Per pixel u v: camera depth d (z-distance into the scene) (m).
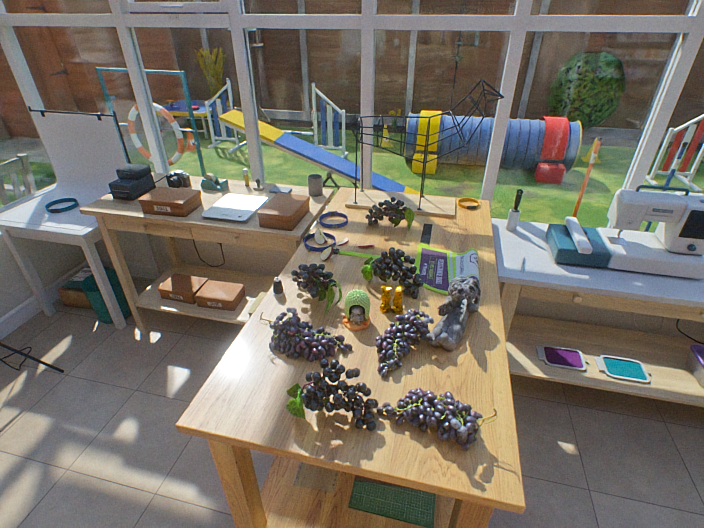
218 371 1.098
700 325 2.205
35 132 6.212
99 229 2.234
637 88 5.881
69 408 2.052
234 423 0.960
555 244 1.745
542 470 1.776
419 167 4.917
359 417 0.913
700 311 1.583
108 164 2.464
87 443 1.888
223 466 1.092
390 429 0.946
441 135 4.877
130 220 2.046
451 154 4.968
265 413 0.984
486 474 0.855
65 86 5.549
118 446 1.875
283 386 1.054
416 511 1.396
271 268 2.722
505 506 0.812
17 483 1.729
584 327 2.247
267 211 1.824
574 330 2.226
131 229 2.077
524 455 1.836
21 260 2.423
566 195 4.376
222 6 2.061
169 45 6.979
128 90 6.226
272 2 6.427
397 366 1.103
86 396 2.116
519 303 2.405
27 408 2.053
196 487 1.714
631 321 2.292
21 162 2.728
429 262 1.561
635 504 1.654
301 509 1.404
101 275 2.337
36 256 2.650
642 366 1.988
